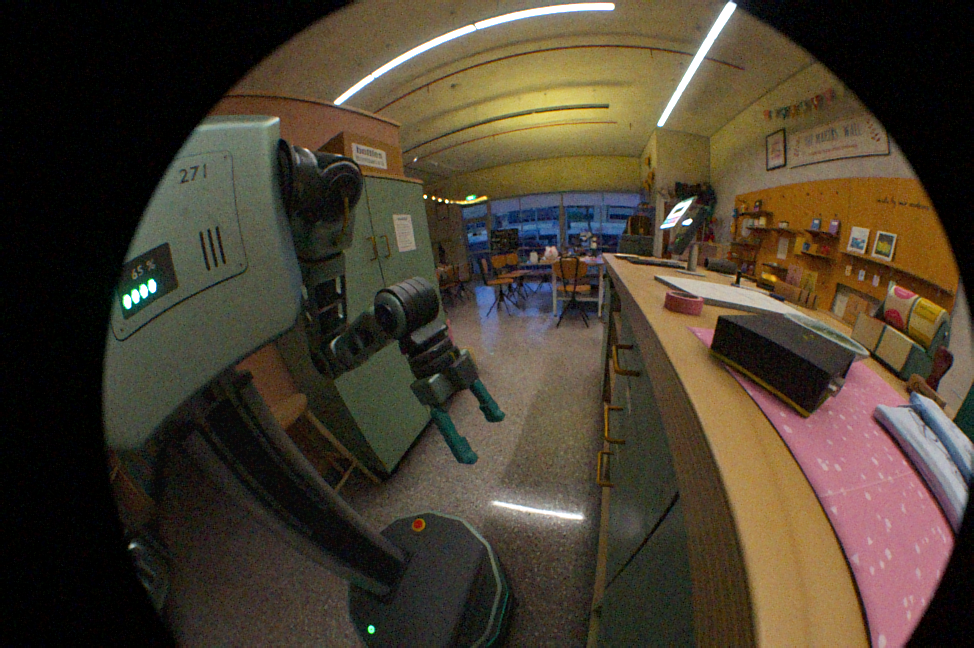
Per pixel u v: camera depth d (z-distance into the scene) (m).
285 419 0.605
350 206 0.208
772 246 1.864
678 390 0.109
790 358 0.075
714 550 0.055
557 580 0.743
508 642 0.561
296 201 0.130
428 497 1.057
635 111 2.197
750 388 0.096
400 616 0.438
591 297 3.056
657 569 0.158
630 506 0.309
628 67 1.144
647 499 0.233
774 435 0.070
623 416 0.483
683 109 1.788
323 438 1.028
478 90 1.680
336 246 0.239
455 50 0.816
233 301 0.092
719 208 2.973
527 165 5.024
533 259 2.725
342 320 0.368
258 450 0.219
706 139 2.449
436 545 0.628
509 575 0.765
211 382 0.083
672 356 0.127
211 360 0.081
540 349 2.346
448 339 0.289
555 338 2.563
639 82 1.410
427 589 0.513
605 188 4.996
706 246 0.875
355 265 0.740
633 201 5.079
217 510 0.719
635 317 0.239
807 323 0.155
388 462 1.068
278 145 0.072
